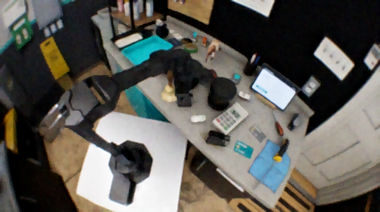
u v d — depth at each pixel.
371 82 0.300
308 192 1.057
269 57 0.758
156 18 1.089
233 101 0.701
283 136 0.622
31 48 0.805
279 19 0.578
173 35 0.997
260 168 0.516
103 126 0.631
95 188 0.453
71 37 1.281
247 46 0.823
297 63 0.644
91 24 1.333
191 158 1.384
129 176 0.501
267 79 0.688
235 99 0.711
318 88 0.610
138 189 0.500
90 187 0.449
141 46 0.859
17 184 0.241
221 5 0.760
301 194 1.117
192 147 1.453
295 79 0.703
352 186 0.584
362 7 0.177
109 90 0.240
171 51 0.398
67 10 0.981
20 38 0.551
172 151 0.625
